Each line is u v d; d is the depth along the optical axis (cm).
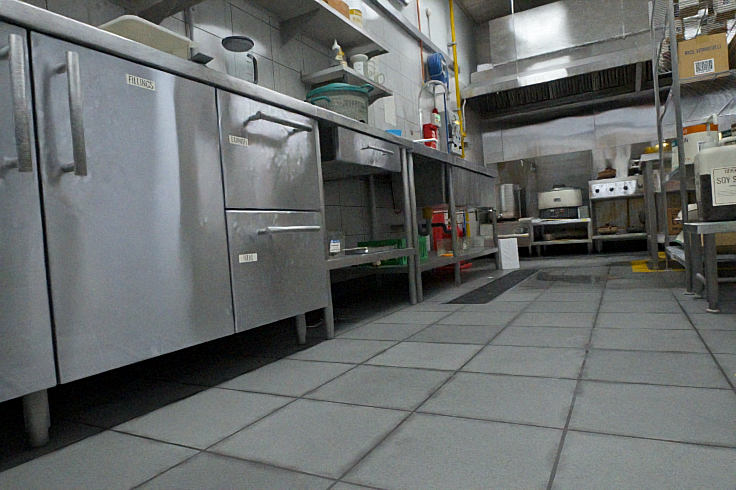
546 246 604.3
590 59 520.9
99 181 100.2
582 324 170.7
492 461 75.6
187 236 119.8
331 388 119.6
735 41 210.7
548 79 517.6
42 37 91.4
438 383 117.0
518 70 579.8
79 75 97.5
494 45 582.3
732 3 219.6
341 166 212.2
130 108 107.6
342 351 158.3
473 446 81.4
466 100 581.7
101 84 101.7
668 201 542.5
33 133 89.2
